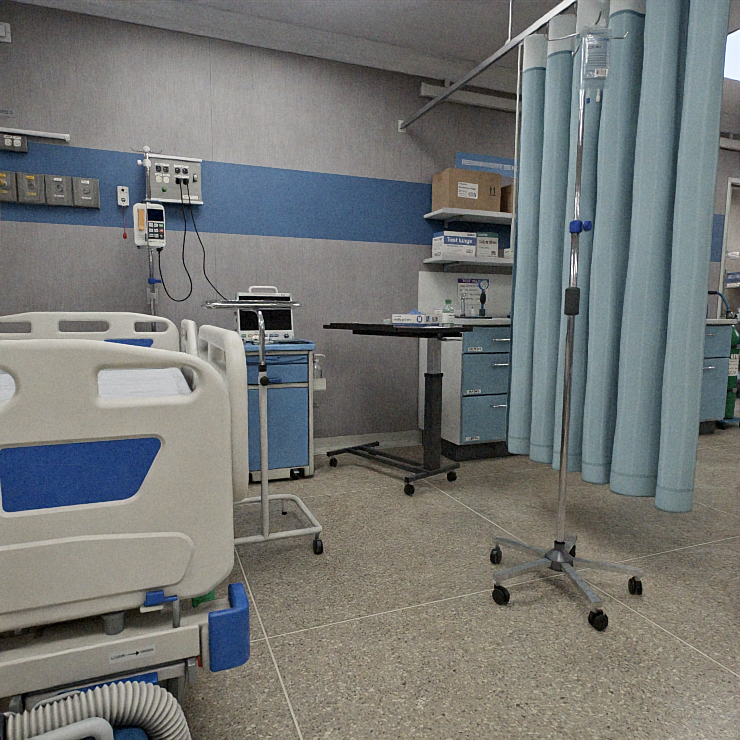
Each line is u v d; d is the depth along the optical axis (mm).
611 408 2017
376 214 3565
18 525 884
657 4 1696
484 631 1593
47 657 902
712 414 4125
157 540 965
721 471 3231
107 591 943
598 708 1285
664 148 1733
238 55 3142
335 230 3475
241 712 1265
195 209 3152
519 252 2366
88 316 2738
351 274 3549
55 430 888
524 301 2371
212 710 1271
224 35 3090
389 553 2105
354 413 3671
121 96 2948
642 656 1481
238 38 3120
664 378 1743
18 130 2765
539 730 1216
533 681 1378
